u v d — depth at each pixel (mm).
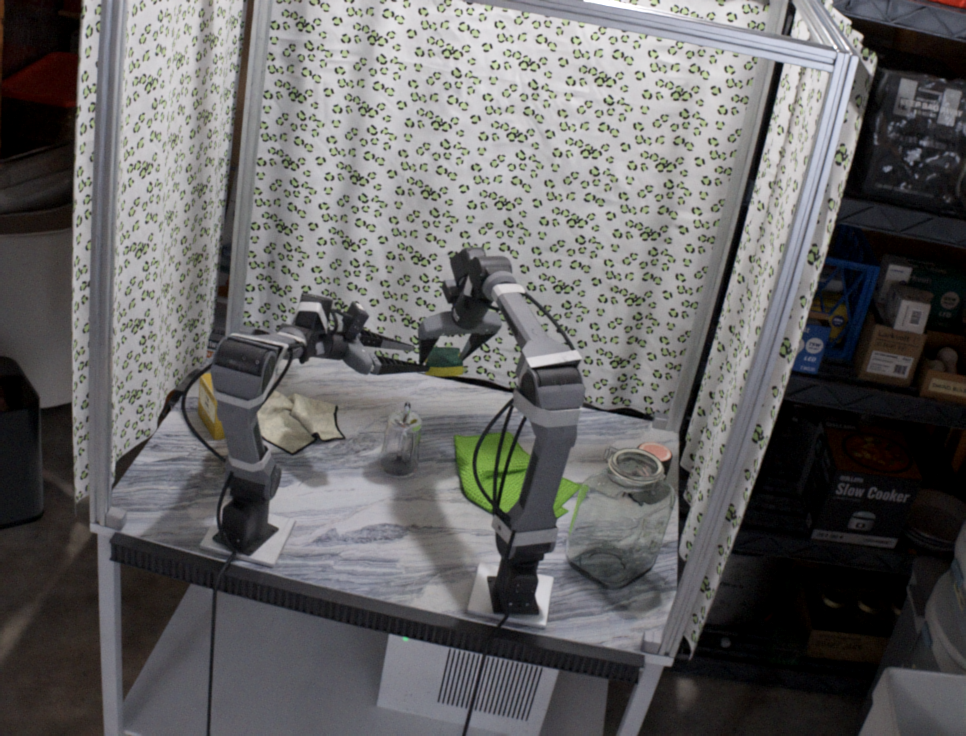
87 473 2016
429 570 1983
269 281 2640
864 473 2590
